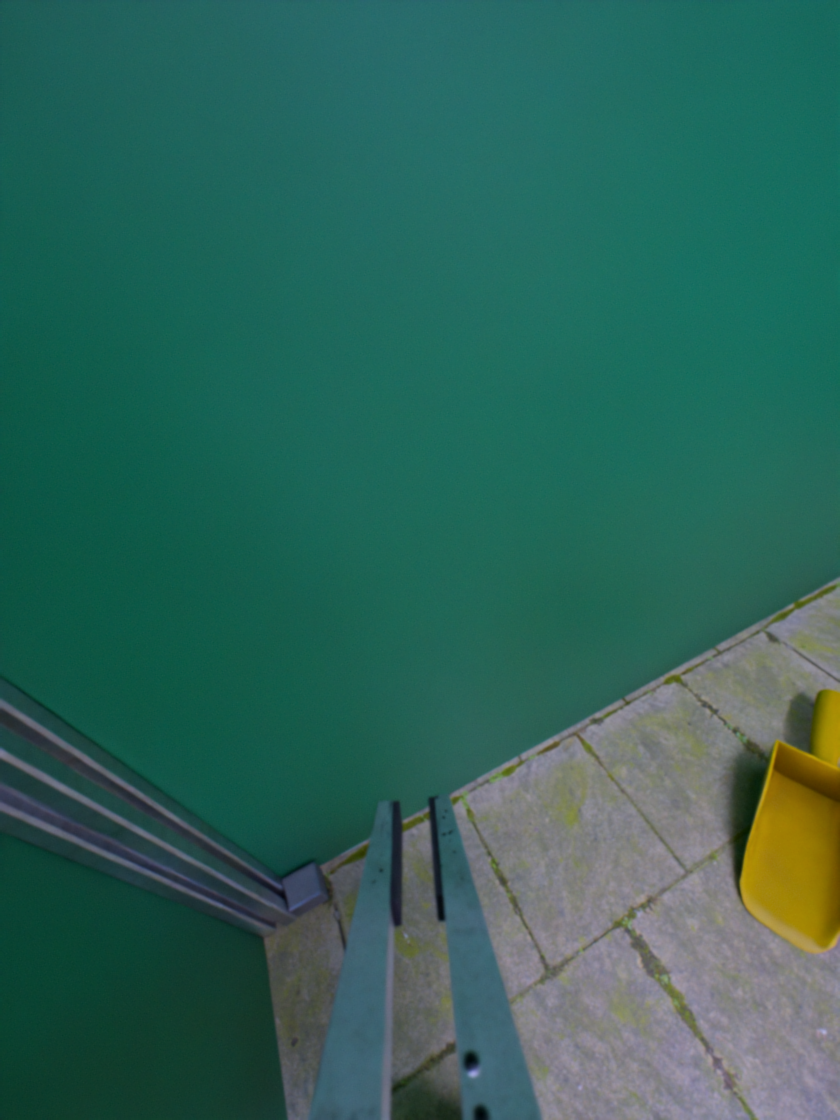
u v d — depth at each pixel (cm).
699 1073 28.9
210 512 16.4
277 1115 28.4
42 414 12.6
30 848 18.4
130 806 21.1
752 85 15.7
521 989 32.9
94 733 20.1
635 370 21.3
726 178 17.4
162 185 10.9
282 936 37.0
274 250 12.6
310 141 11.6
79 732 19.7
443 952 35.0
